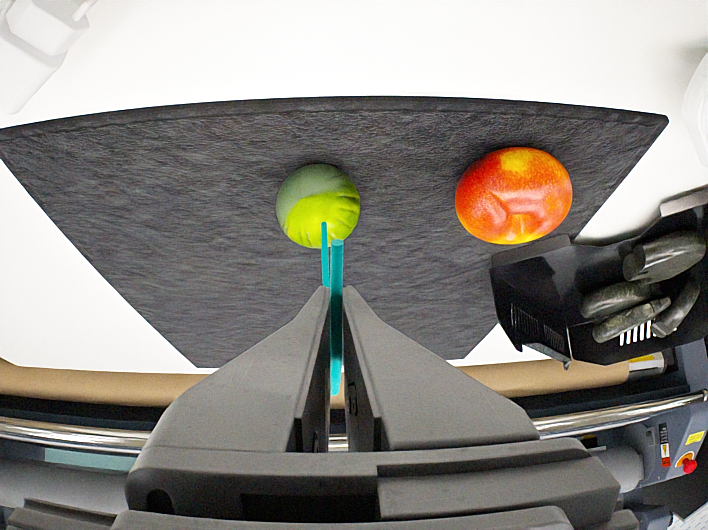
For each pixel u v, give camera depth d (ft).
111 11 0.638
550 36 0.737
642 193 1.200
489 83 0.846
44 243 1.285
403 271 1.555
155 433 0.213
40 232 1.226
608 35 0.723
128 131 0.881
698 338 1.926
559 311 2.022
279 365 0.287
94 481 3.355
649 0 0.641
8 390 3.016
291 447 0.223
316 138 0.952
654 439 3.695
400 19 0.712
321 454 0.201
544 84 0.844
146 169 0.998
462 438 0.211
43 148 0.888
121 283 1.538
